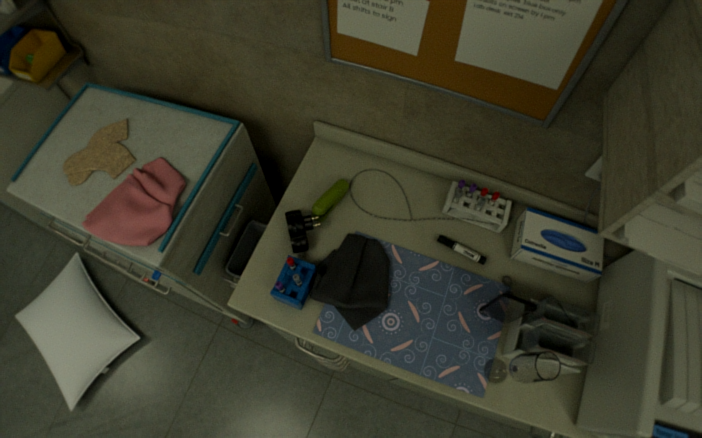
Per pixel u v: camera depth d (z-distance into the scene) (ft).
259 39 2.718
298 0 2.267
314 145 3.488
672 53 1.276
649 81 1.437
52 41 3.438
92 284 5.776
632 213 1.364
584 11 1.571
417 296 2.851
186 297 5.879
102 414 5.061
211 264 3.647
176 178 3.030
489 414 3.865
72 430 4.932
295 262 2.808
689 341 1.974
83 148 3.299
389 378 4.182
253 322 5.237
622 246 2.983
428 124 2.857
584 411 2.331
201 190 3.057
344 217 3.162
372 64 2.484
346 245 3.017
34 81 3.497
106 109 3.508
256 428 5.025
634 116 1.517
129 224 2.820
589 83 1.946
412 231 3.094
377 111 2.960
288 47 2.689
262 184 4.241
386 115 2.960
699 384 1.827
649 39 1.507
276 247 3.058
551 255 2.731
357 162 3.396
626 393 1.970
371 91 2.784
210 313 5.764
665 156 1.193
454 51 2.130
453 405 4.651
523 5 1.693
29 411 5.021
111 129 3.351
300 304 2.740
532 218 2.869
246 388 5.271
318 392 5.240
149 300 5.860
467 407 4.024
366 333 2.740
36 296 5.885
